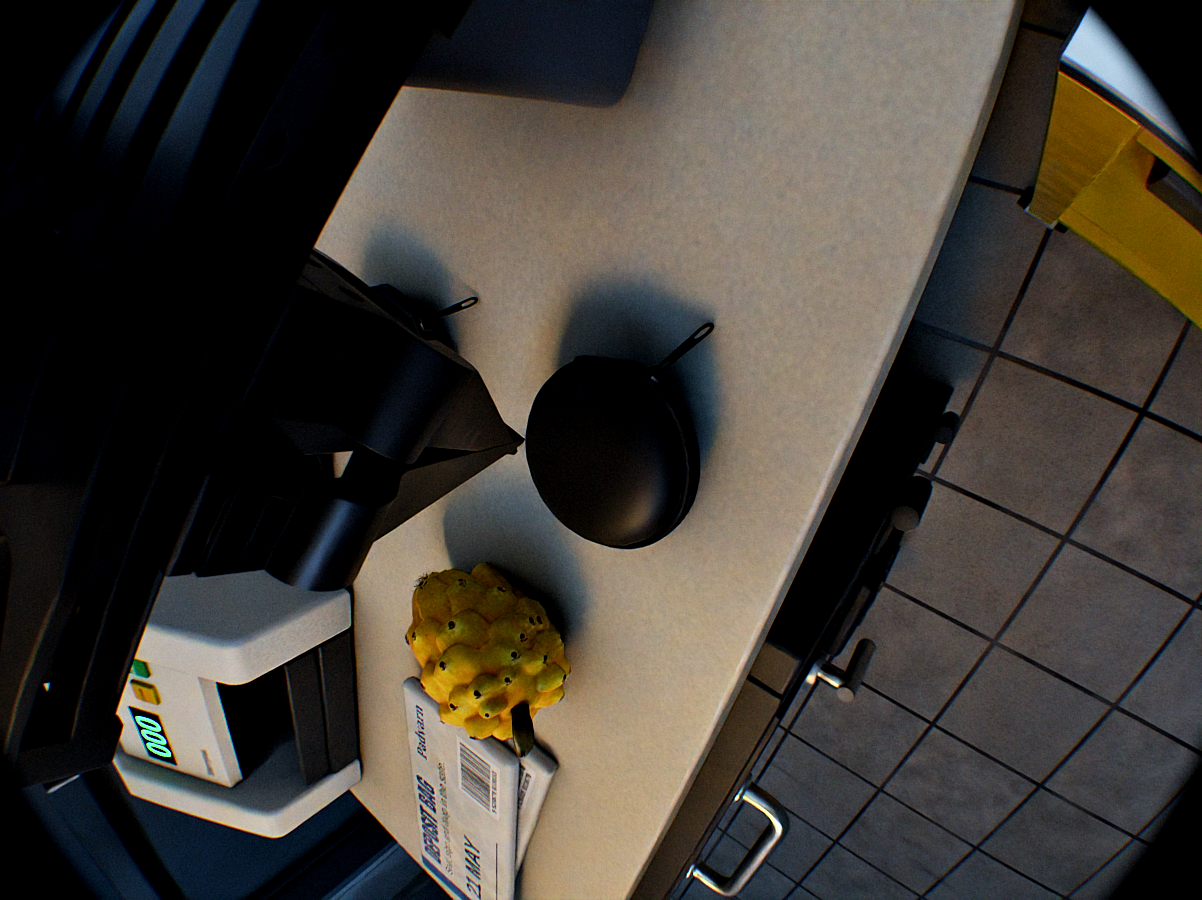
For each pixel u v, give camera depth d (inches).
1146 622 28.84
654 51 7.55
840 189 6.78
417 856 22.00
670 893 17.06
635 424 8.05
